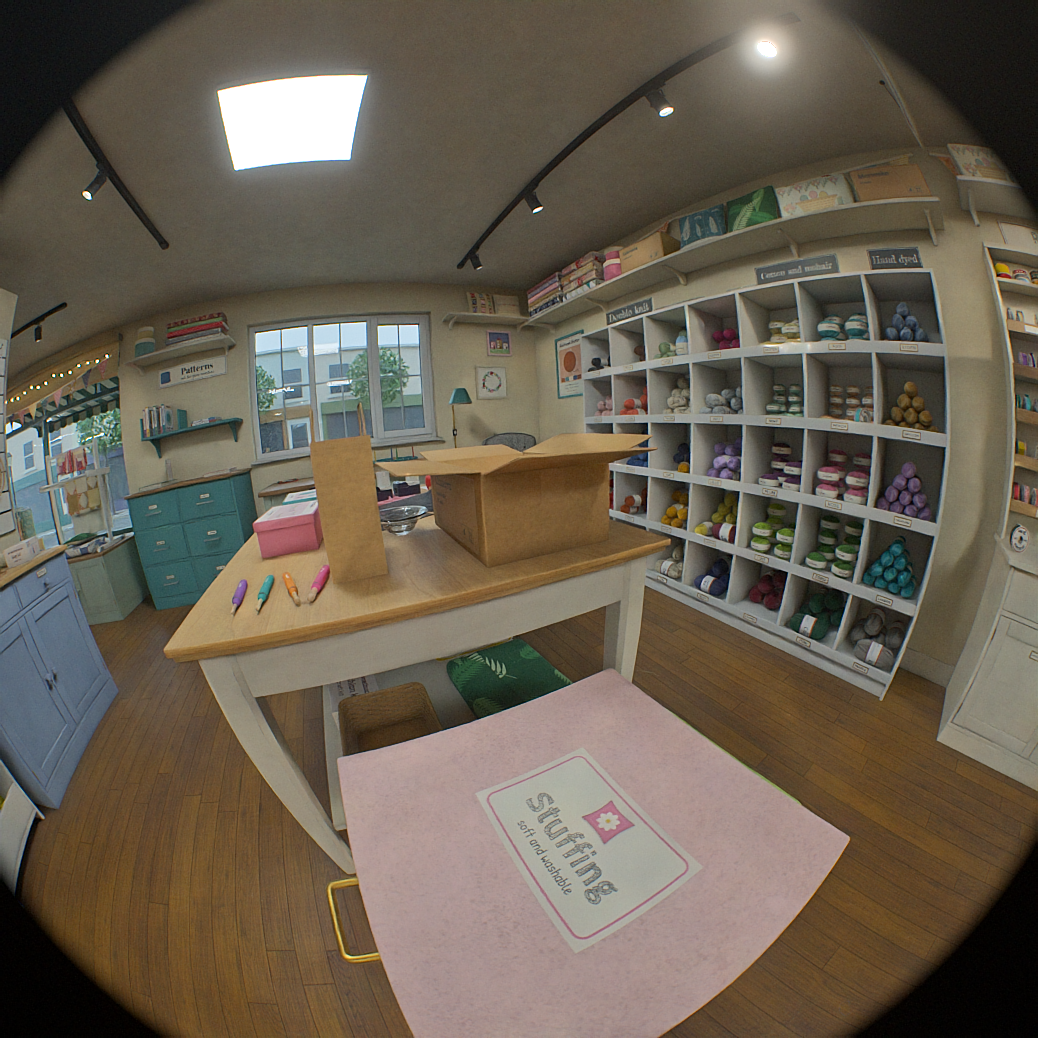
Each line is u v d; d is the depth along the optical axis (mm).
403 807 330
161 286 1511
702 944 141
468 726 465
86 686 824
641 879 227
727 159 1000
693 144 962
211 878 457
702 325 1594
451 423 3353
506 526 620
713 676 1321
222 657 415
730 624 1668
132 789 612
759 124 660
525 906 215
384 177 1289
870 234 719
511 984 136
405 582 576
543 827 304
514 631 635
